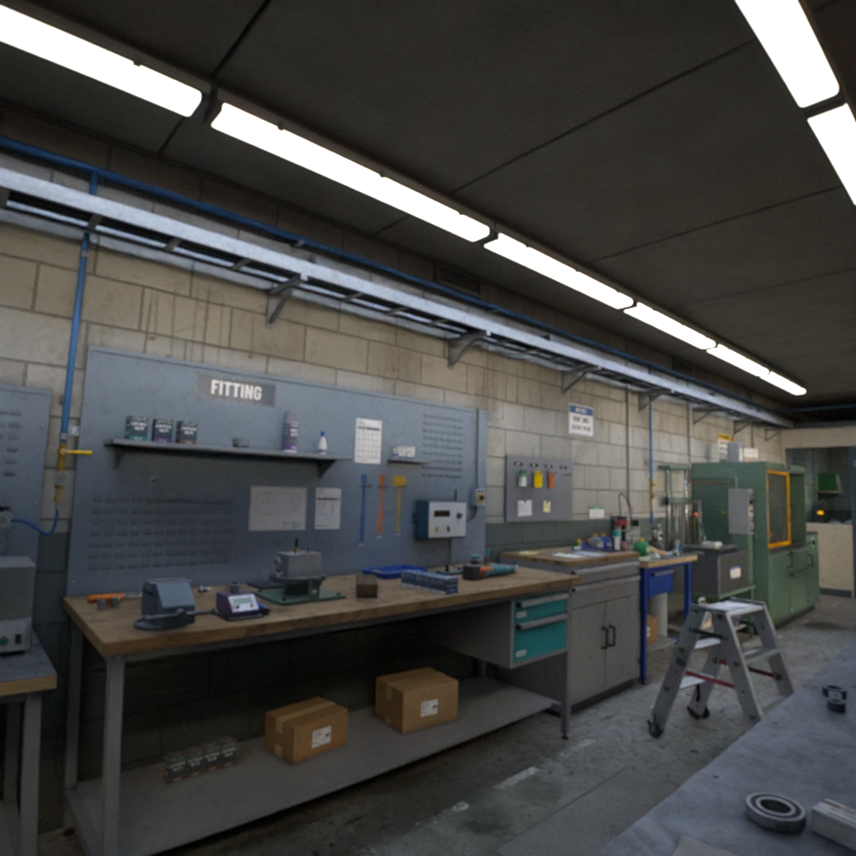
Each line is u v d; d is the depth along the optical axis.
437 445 3.420
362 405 3.071
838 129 1.884
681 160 2.363
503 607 2.778
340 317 3.036
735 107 2.003
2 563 1.714
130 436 2.152
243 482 2.587
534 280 3.838
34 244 2.089
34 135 2.101
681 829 0.796
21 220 2.062
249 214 2.712
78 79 1.936
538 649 2.863
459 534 3.349
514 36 1.731
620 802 2.356
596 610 3.538
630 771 2.635
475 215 2.793
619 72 1.866
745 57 1.756
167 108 2.110
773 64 1.775
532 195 2.716
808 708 1.264
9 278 2.028
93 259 2.231
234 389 2.587
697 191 2.604
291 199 2.817
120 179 2.252
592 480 4.598
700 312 4.360
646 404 5.163
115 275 2.285
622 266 3.534
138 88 1.808
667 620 5.248
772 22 1.456
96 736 2.115
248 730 2.532
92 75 1.740
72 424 2.147
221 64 1.903
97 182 2.196
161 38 1.754
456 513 3.344
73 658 2.029
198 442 2.459
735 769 0.978
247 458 2.609
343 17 1.674
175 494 2.378
